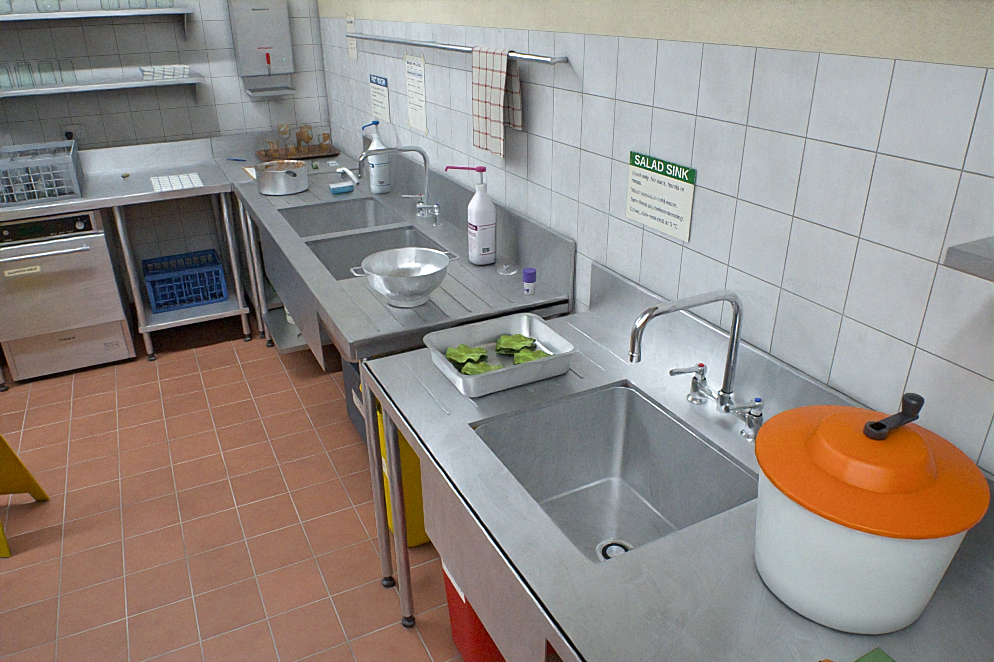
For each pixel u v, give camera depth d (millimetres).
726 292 1386
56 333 3495
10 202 3201
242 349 3859
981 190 1032
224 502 2684
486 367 1704
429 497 1538
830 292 1316
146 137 3916
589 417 1691
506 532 1218
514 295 2178
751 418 1443
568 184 2055
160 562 2393
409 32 2899
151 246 4147
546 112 2082
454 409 1582
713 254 1577
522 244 2354
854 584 960
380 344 1913
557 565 1145
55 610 2196
